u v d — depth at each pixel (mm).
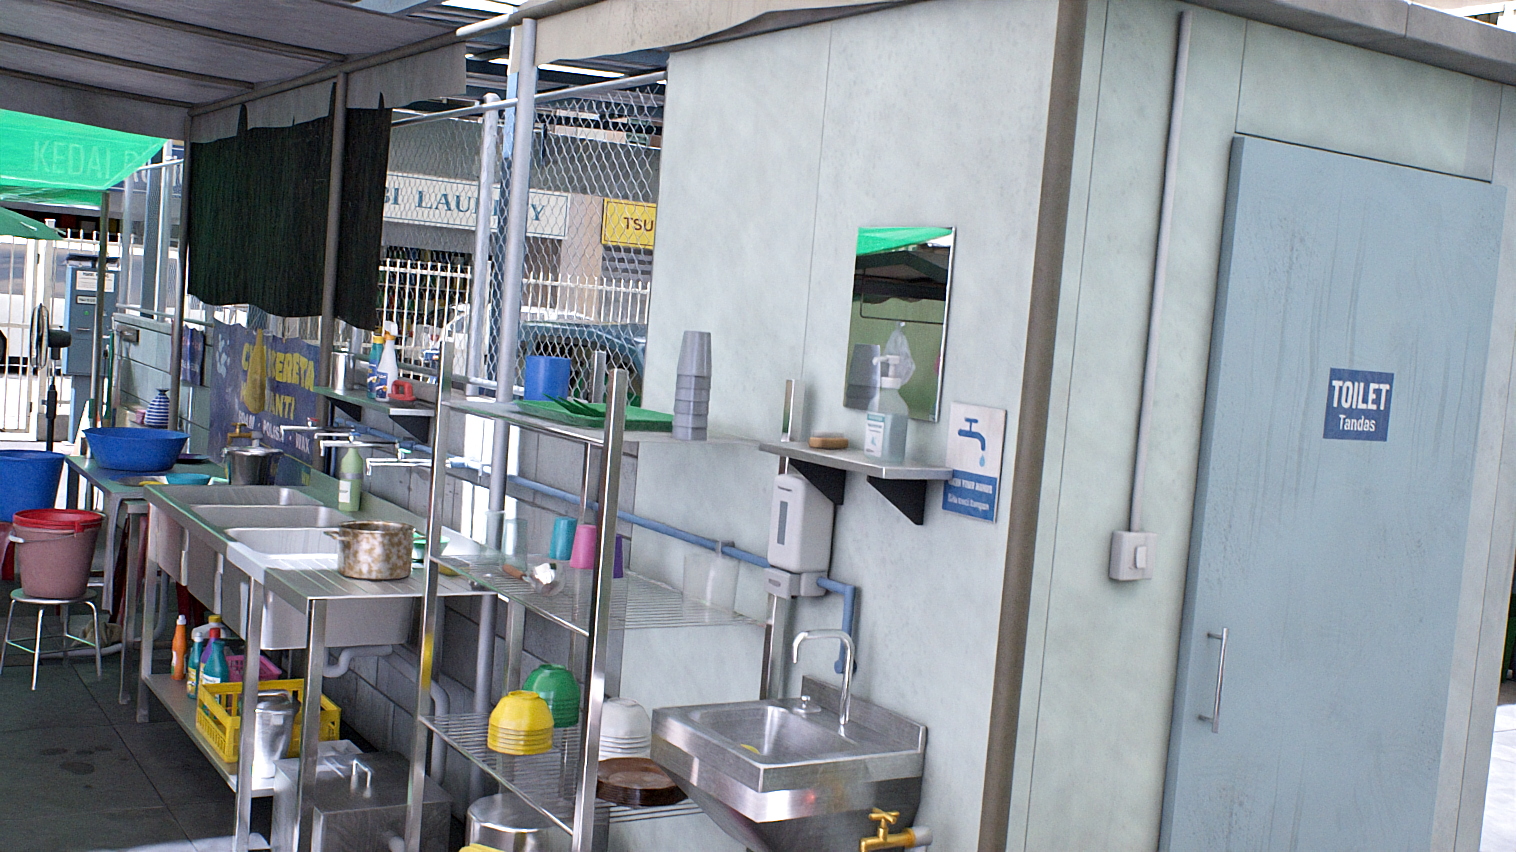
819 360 3227
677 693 3682
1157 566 2905
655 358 3828
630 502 3918
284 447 6504
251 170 7017
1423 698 3331
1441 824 3469
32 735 5302
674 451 3732
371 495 5233
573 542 3897
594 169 11722
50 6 5460
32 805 4629
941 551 2871
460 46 4846
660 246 3825
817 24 3273
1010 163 2745
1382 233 3098
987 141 2799
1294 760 3125
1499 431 3429
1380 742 3268
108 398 9766
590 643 3040
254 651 4334
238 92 7195
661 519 3776
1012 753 2593
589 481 4010
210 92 7290
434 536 3803
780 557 3152
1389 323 3139
